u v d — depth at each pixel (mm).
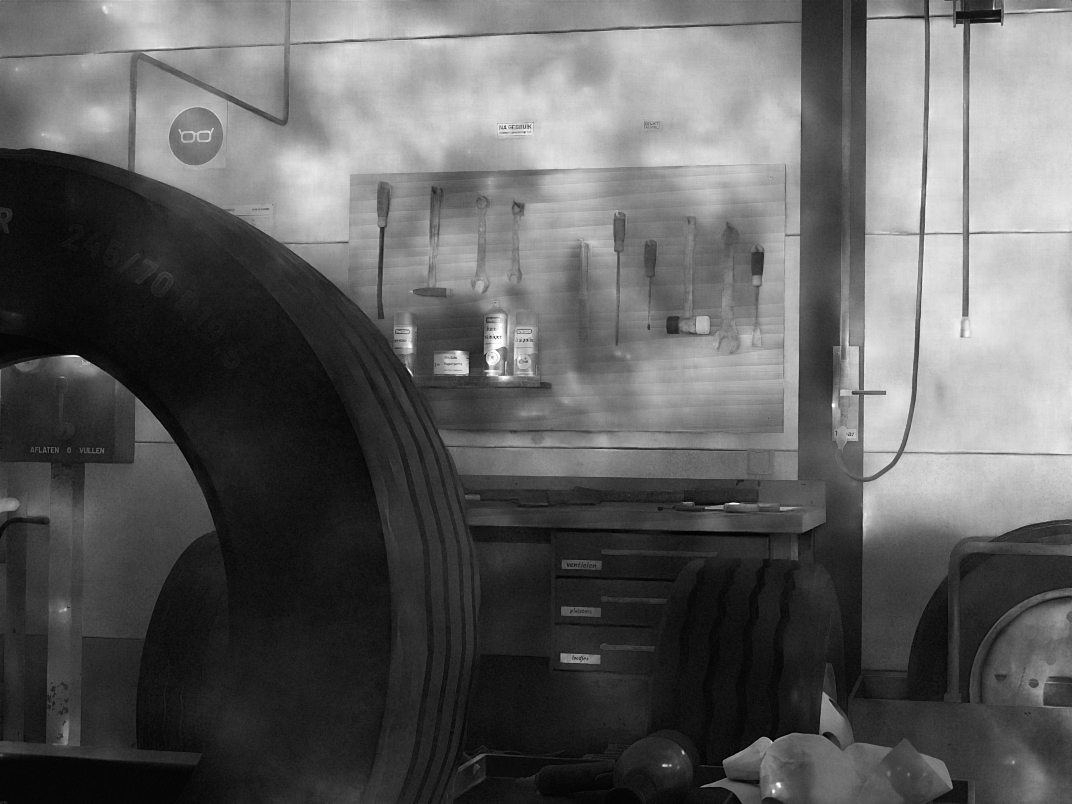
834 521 4891
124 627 5389
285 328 1411
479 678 5123
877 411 4873
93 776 2937
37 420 4171
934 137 4855
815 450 4908
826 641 2574
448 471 1543
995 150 4815
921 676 4388
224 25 5361
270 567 1390
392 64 5231
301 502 1385
